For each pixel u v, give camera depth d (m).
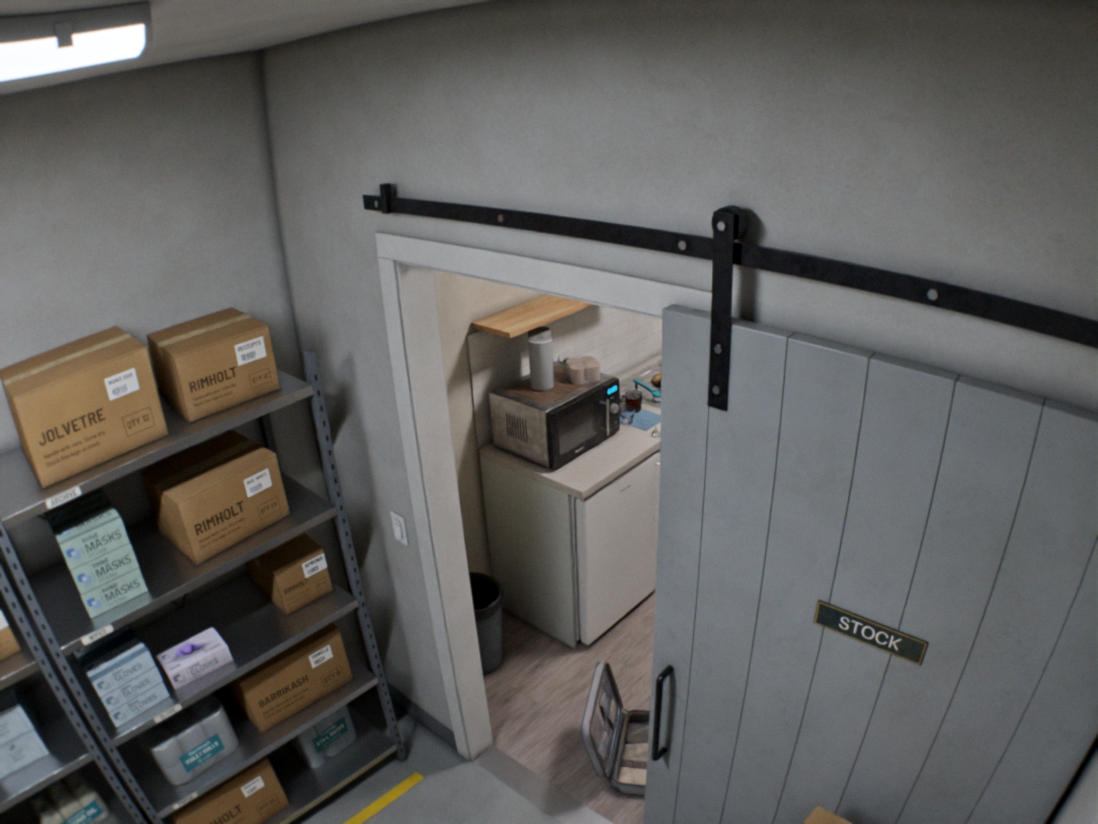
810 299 1.277
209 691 2.119
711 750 1.789
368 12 1.478
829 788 1.556
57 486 1.666
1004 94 0.917
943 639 1.240
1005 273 1.021
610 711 2.937
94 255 1.951
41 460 1.634
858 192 1.145
